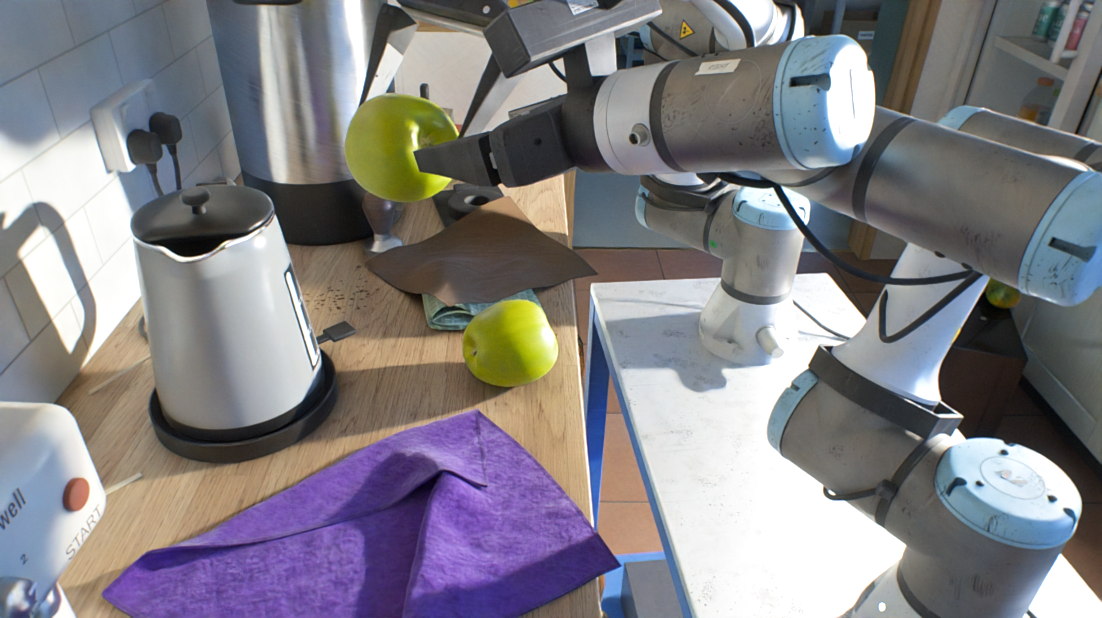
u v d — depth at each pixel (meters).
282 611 0.584
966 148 0.384
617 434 2.082
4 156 0.705
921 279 0.523
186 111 1.081
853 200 0.425
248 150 1.022
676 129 0.404
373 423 0.768
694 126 0.395
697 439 0.865
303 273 1.013
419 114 0.592
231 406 0.699
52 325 0.780
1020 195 0.358
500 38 0.419
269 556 0.626
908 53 2.558
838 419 0.610
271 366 0.704
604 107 0.437
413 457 0.704
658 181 0.975
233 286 0.655
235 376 0.687
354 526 0.654
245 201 0.683
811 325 1.064
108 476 0.701
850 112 0.365
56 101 0.783
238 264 0.652
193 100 1.104
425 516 0.648
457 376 0.834
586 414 1.251
